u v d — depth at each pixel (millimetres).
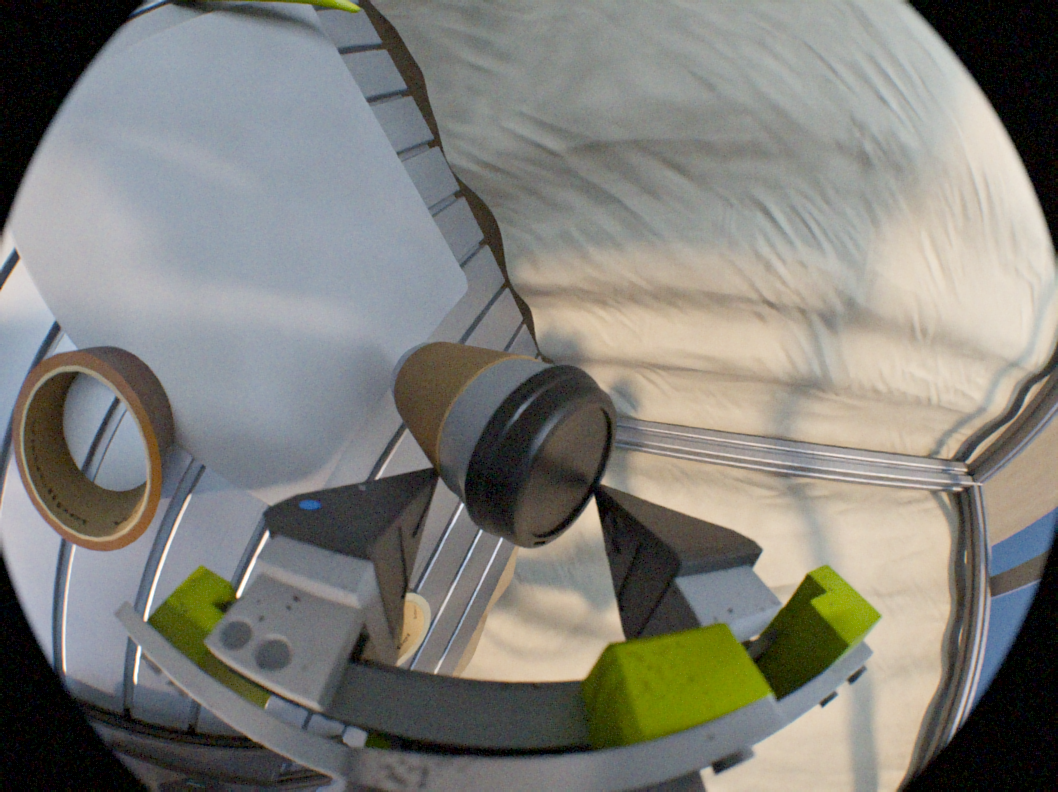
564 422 78
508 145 206
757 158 140
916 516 174
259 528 145
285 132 106
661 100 132
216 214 90
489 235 394
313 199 141
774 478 363
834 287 167
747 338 275
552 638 339
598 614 358
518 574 440
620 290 299
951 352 103
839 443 298
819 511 284
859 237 130
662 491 418
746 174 159
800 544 280
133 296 59
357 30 103
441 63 163
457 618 327
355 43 109
